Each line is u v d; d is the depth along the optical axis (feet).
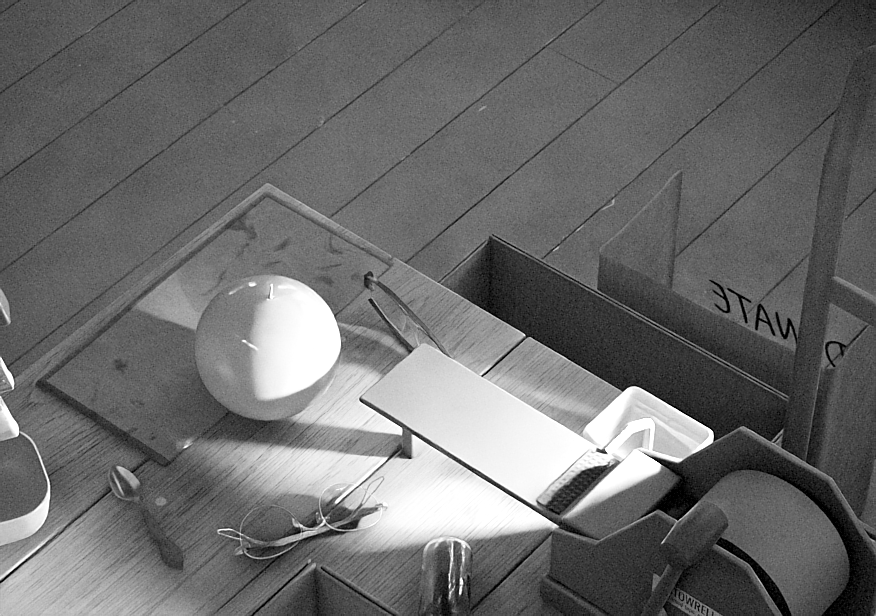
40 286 11.242
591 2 12.602
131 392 7.064
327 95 12.120
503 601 6.568
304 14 12.542
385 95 12.118
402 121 11.989
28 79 12.215
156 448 6.916
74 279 11.271
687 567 5.724
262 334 6.727
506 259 9.287
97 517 6.765
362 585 6.606
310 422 6.998
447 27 12.468
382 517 6.764
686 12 12.549
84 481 6.852
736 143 11.880
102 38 12.424
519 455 6.572
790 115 12.017
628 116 12.011
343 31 12.449
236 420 7.004
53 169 11.770
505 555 6.674
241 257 7.431
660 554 6.105
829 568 6.083
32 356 10.948
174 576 6.627
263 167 11.770
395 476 6.863
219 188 11.675
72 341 7.212
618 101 12.086
